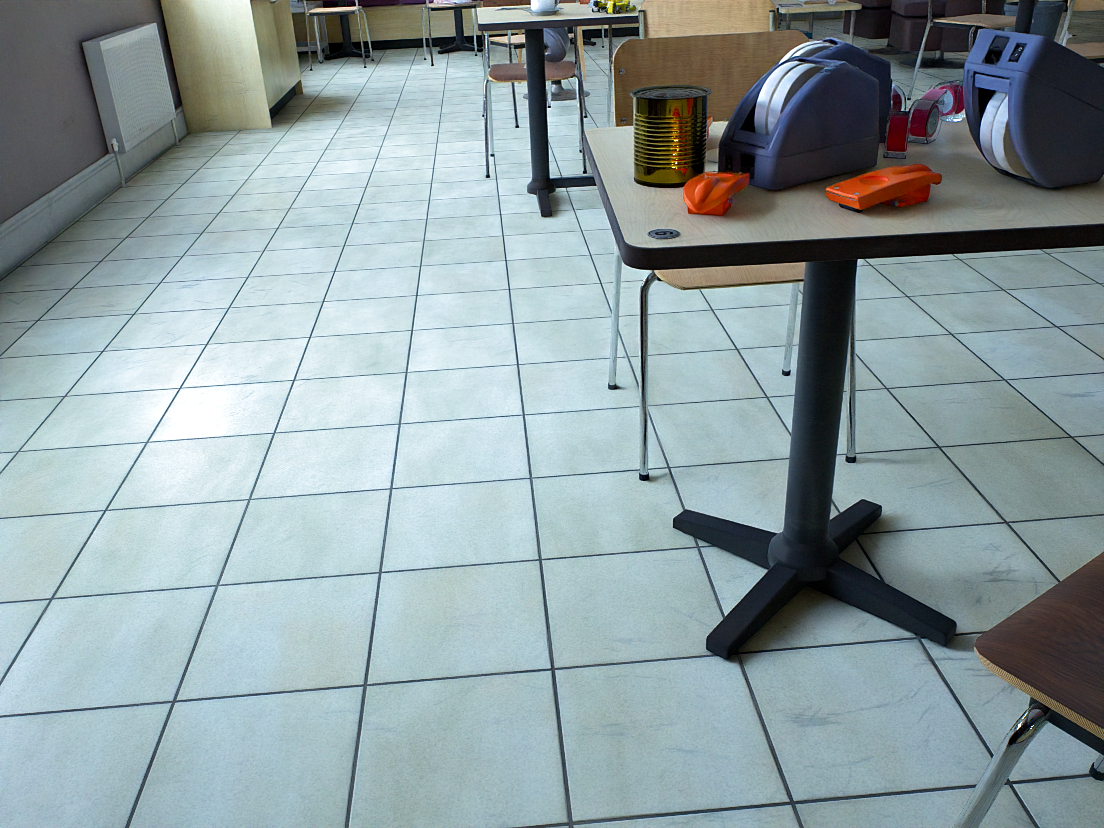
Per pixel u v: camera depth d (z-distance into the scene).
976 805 0.915
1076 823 1.260
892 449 2.133
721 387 2.444
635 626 1.643
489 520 1.950
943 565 1.756
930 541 1.823
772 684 1.507
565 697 1.501
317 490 2.082
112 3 4.834
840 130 1.294
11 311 3.167
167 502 2.064
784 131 1.244
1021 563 1.752
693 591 1.720
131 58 4.798
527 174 4.542
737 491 2.007
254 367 2.680
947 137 1.516
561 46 4.486
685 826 1.281
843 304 1.462
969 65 1.210
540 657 1.584
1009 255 3.240
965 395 2.348
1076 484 1.977
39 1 4.022
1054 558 1.761
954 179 1.290
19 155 3.751
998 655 0.903
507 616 1.680
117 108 4.564
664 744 1.408
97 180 4.436
